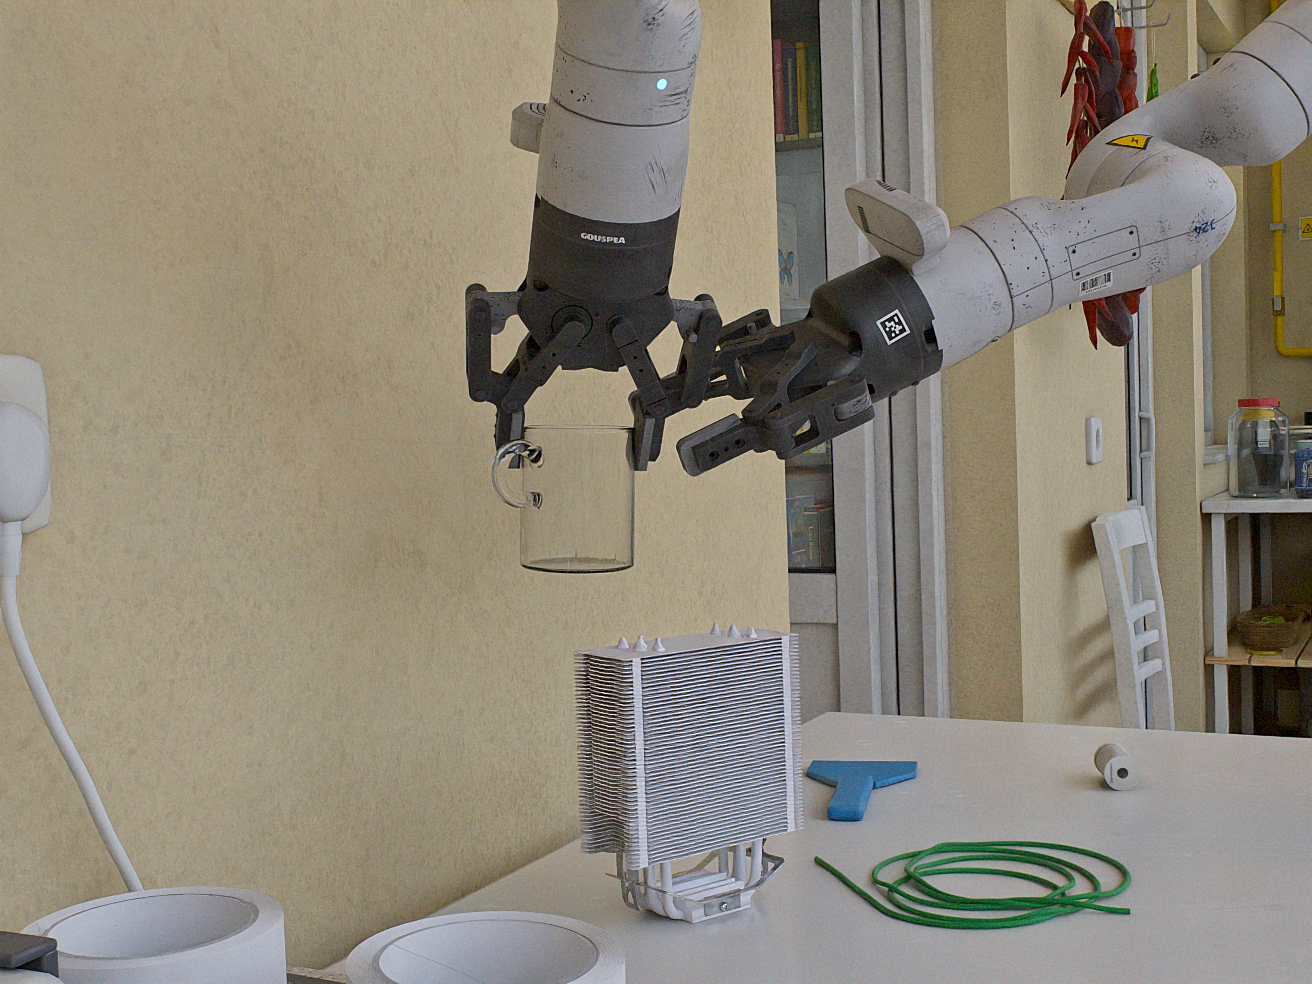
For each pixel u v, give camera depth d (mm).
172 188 817
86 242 765
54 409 747
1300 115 931
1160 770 1171
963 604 2401
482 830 1068
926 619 2368
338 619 933
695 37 761
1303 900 860
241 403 861
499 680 1088
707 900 856
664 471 1316
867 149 2376
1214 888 887
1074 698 2682
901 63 2358
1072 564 2678
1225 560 3982
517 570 1110
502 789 1090
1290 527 4923
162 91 811
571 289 812
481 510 1070
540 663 1137
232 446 854
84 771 721
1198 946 794
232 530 854
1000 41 2326
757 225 1494
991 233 913
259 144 876
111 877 775
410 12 1003
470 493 1059
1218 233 924
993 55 2332
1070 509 2668
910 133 2335
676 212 811
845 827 1043
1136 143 947
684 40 753
